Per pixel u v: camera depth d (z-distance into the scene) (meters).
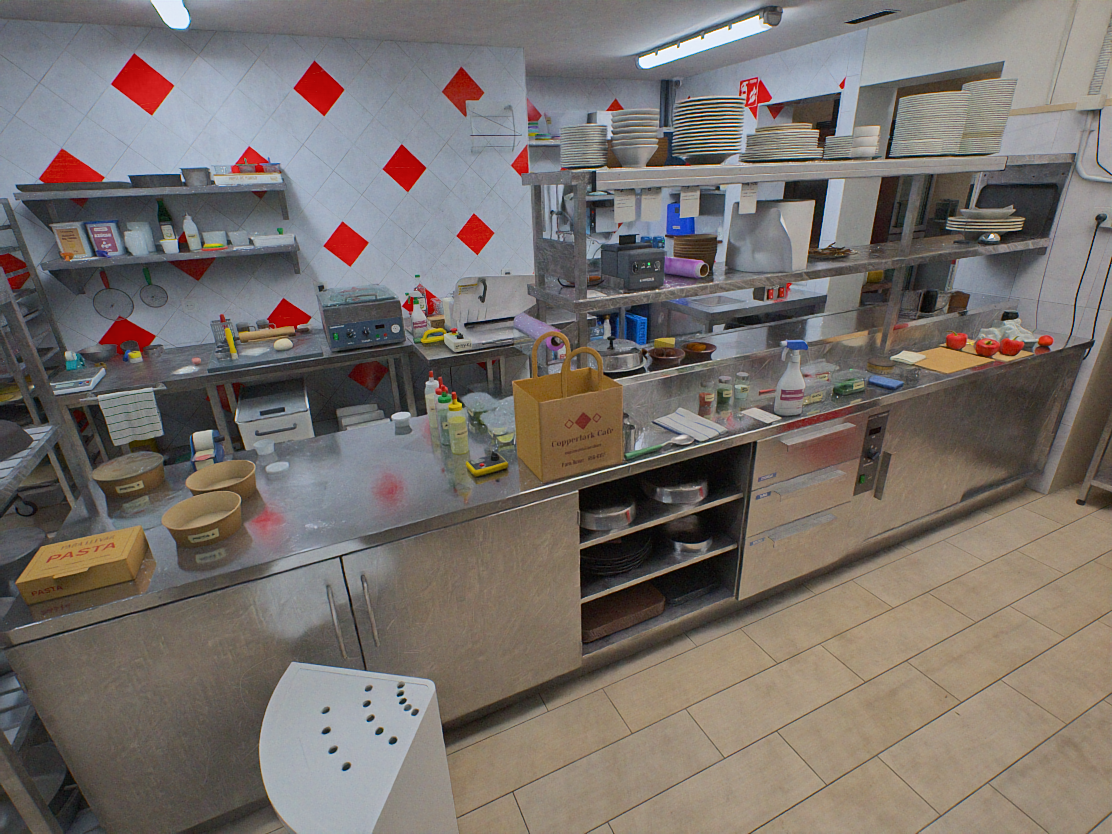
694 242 2.194
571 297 1.849
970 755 1.723
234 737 1.440
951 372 2.329
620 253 1.903
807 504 2.145
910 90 6.061
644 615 2.052
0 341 2.452
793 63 3.929
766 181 1.920
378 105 3.352
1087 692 1.911
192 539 1.362
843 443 2.109
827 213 3.919
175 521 1.435
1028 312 2.956
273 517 1.493
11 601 1.446
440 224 3.738
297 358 2.958
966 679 1.977
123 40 2.793
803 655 2.101
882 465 2.307
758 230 2.104
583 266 1.765
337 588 1.418
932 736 1.785
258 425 2.849
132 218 3.046
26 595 1.196
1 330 2.443
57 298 3.028
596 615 2.047
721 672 2.043
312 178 3.337
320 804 1.072
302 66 3.133
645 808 1.614
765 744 1.781
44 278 2.977
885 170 2.134
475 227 3.842
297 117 3.203
